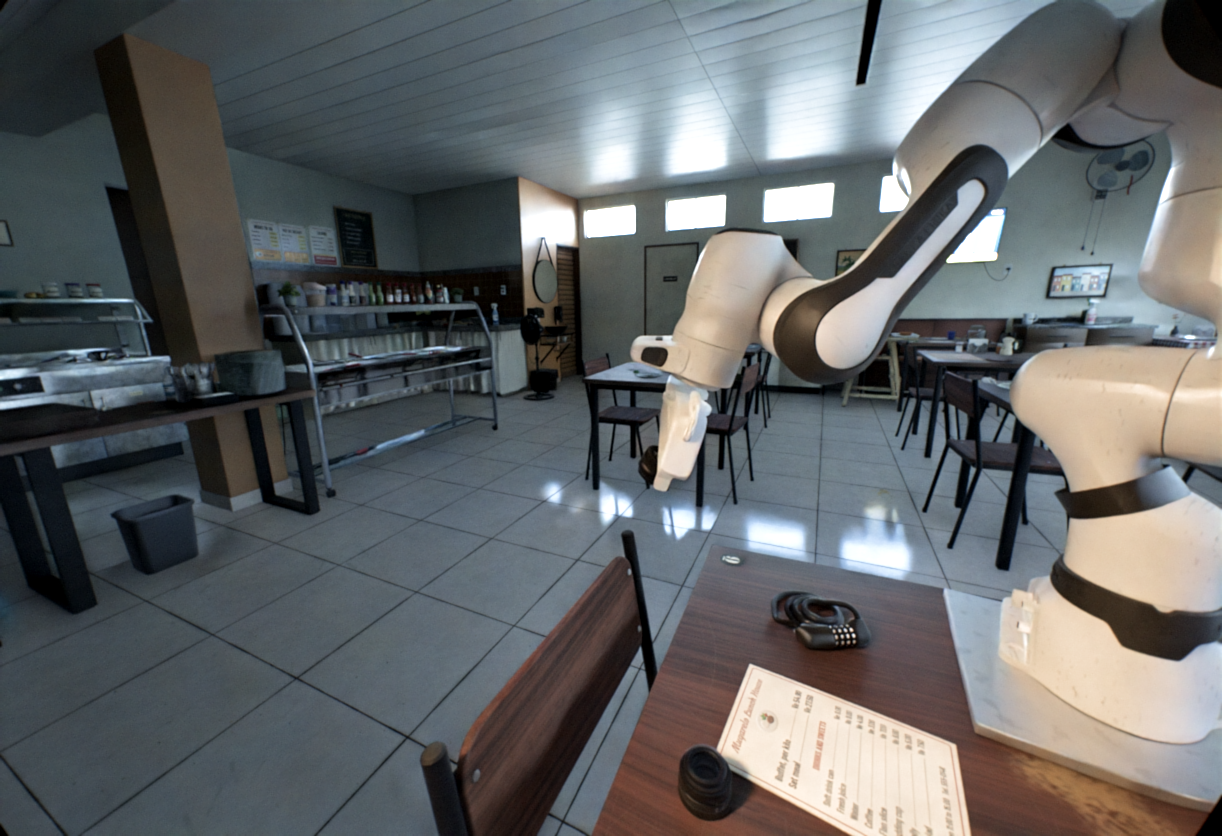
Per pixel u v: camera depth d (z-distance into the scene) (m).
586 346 7.871
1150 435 0.455
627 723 1.361
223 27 2.252
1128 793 0.442
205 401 2.277
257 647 1.703
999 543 2.092
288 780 1.226
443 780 0.388
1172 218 0.449
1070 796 0.441
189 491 3.202
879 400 5.560
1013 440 3.834
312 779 1.225
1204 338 4.435
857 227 5.825
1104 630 0.497
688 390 0.616
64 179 3.766
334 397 2.998
